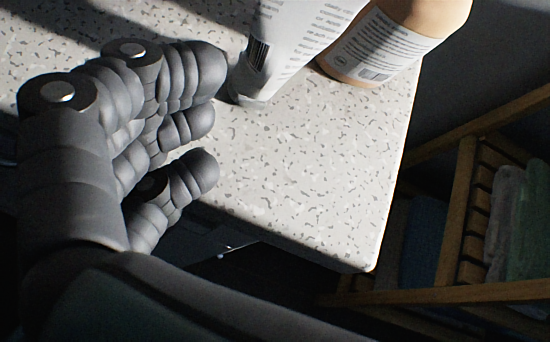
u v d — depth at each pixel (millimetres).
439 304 687
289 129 196
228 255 1038
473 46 687
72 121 67
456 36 681
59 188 57
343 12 140
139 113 92
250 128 189
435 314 1017
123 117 83
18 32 161
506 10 601
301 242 187
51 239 52
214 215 188
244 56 163
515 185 722
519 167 806
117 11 179
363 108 214
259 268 1058
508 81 729
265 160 188
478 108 821
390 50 180
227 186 179
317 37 149
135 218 129
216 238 360
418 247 938
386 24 167
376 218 201
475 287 625
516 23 615
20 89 71
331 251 190
